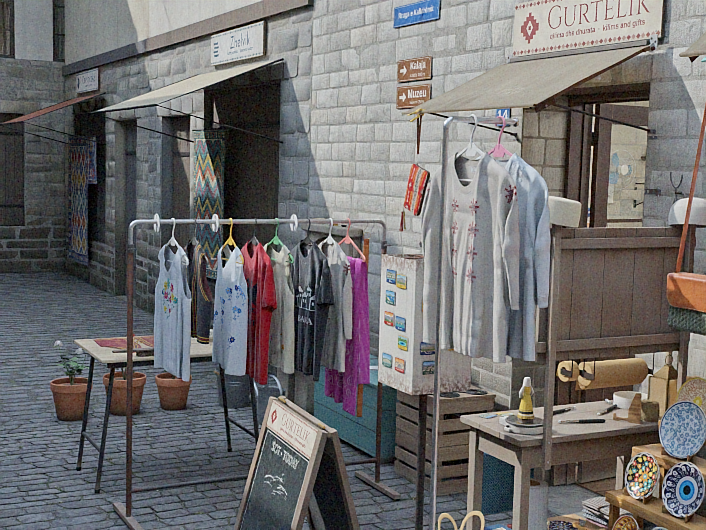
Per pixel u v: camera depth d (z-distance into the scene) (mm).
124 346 5756
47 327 10810
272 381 8454
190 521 5144
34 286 14146
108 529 5018
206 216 9858
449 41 6175
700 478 3703
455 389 3893
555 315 3955
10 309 11990
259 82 8832
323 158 7752
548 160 5660
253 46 8837
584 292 4060
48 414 7195
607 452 4234
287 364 5186
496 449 4191
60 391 6958
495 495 4470
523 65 5286
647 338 4214
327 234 7492
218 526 5091
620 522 3877
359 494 5630
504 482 4487
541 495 4185
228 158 9762
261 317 5111
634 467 4000
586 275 4056
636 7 4733
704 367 4449
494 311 3244
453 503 5517
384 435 6170
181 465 6077
